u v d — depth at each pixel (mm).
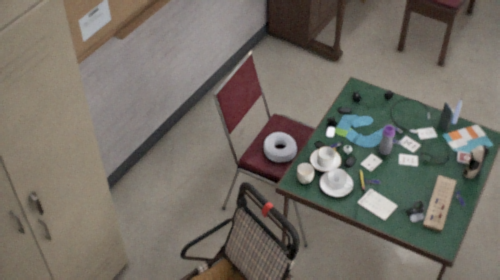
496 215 3820
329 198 3013
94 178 2945
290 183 3072
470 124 3321
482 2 5228
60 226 2865
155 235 3741
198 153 4151
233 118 3447
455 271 3570
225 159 4118
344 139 3254
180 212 3849
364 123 3322
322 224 3790
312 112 4389
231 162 4102
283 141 3534
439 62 4681
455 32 4962
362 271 3579
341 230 3761
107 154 3795
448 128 3303
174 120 4299
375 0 5225
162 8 3659
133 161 4070
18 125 2369
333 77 4616
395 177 3093
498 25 5028
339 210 2968
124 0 3319
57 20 2319
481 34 4949
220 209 3863
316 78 4609
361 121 3332
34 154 2516
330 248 3681
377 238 3723
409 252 3658
